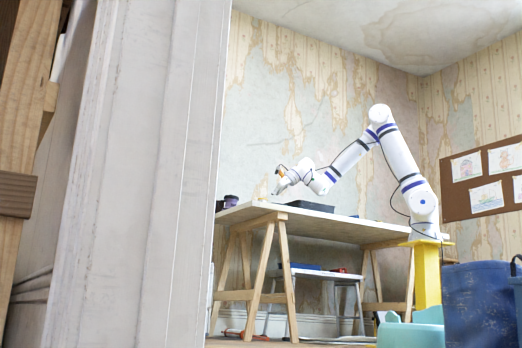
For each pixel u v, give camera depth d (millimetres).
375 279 4051
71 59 1190
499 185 4118
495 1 3879
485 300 1528
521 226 3891
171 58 637
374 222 3389
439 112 4848
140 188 591
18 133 749
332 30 4375
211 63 679
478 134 4403
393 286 4297
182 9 661
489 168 4232
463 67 4692
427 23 4203
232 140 3858
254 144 3947
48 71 812
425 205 2845
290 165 4068
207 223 628
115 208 572
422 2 3937
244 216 3280
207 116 657
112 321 542
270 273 3632
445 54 4660
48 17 850
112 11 653
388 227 3439
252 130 3968
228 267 3453
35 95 785
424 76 5085
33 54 811
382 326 1939
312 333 3782
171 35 655
